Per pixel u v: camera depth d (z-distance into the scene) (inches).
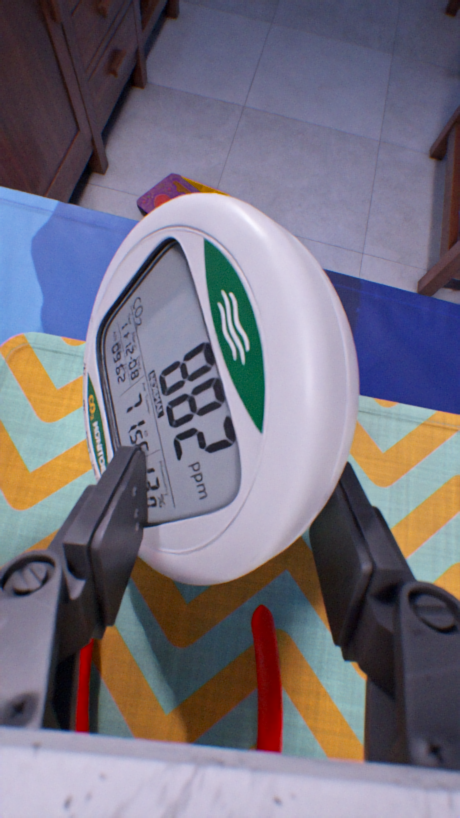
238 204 3.16
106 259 7.54
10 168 33.53
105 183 51.26
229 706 5.41
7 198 7.80
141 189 51.38
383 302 7.70
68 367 6.73
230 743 5.28
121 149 53.21
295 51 62.05
